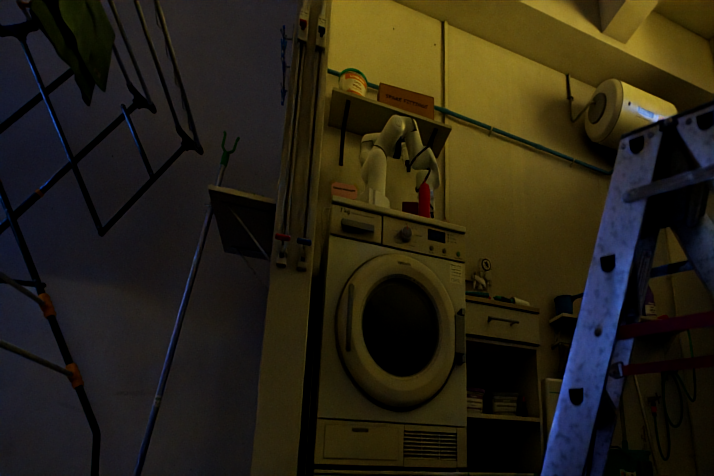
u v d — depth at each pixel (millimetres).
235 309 1928
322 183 2219
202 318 1869
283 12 2349
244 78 2181
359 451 1417
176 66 1436
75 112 1855
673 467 2712
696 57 3287
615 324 877
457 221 2487
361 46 2497
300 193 1421
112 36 1547
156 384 1751
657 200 1123
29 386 1599
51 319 1478
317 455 1368
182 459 1730
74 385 1457
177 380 1783
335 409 1417
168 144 1971
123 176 1871
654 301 2972
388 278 1549
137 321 1774
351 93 2120
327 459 1376
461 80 2734
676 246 3190
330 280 1505
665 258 3113
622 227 909
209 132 2054
